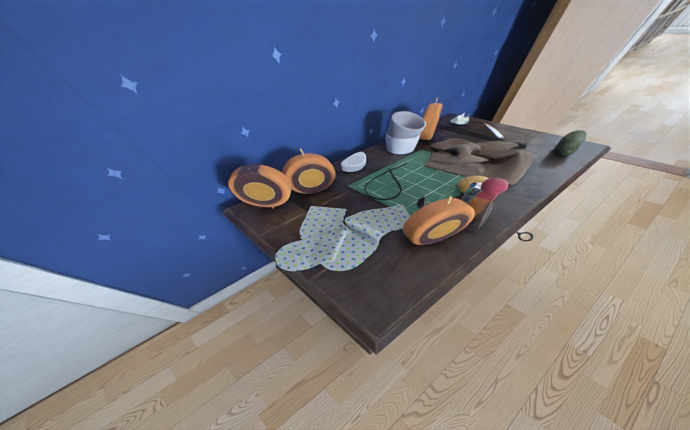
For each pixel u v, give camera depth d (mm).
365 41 512
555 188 518
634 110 1788
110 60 313
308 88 509
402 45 578
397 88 672
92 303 550
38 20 261
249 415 639
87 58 300
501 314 783
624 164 1318
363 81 584
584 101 1974
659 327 722
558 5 674
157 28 318
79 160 365
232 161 523
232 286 862
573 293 816
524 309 789
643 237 961
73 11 271
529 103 998
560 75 952
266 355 744
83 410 674
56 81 298
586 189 1192
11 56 267
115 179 412
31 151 328
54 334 562
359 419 617
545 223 1051
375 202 526
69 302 527
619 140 1500
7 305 453
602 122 1688
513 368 673
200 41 353
